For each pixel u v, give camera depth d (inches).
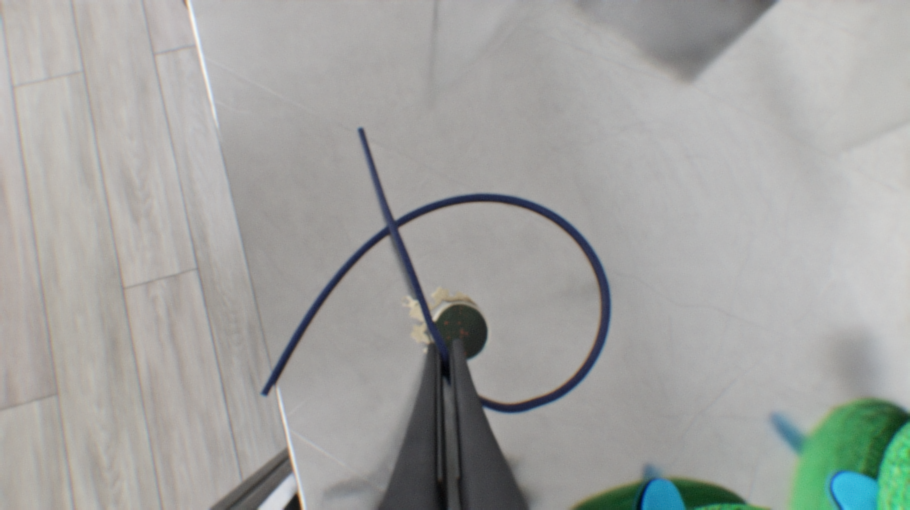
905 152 8.99
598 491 7.57
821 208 8.69
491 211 8.38
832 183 8.79
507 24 9.12
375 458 7.51
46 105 49.00
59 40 50.46
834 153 8.92
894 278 8.49
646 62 9.10
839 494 7.64
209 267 46.58
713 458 7.75
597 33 9.18
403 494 4.89
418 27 9.02
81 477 42.46
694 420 7.85
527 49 9.04
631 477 7.63
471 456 5.20
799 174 8.80
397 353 7.84
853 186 8.80
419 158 8.51
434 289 8.07
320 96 8.65
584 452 7.67
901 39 9.47
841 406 8.01
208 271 46.50
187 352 44.94
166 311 45.58
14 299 45.14
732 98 9.04
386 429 7.60
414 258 8.16
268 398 44.48
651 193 8.59
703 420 7.86
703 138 8.85
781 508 7.65
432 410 5.88
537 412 7.76
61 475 42.41
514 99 8.82
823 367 8.12
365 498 7.39
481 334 7.60
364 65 8.81
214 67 8.67
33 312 44.99
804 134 8.96
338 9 9.01
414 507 4.74
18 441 42.78
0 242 46.10
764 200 8.67
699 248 8.43
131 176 47.97
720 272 8.36
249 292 46.29
